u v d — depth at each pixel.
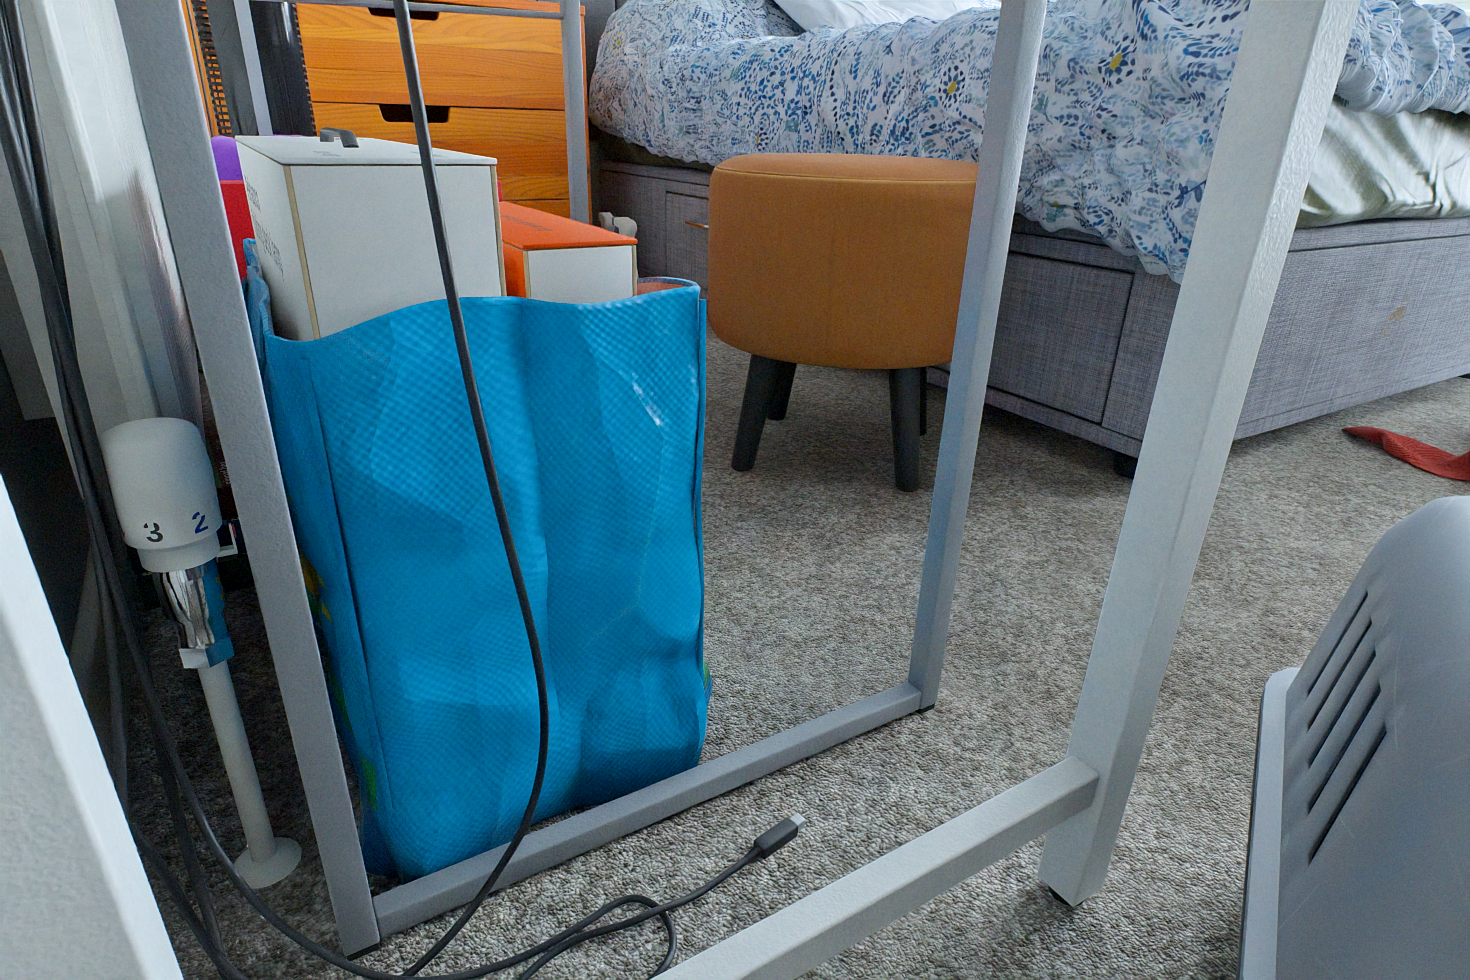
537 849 0.539
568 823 0.559
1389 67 0.963
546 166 2.058
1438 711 0.301
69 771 0.186
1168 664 0.789
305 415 0.412
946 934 0.518
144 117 0.303
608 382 0.486
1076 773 0.488
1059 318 1.204
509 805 0.537
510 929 0.513
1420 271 1.341
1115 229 1.058
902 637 0.818
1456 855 0.275
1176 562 0.430
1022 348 1.270
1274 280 0.380
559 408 0.474
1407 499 1.171
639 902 0.531
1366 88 0.935
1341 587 0.935
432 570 0.463
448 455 0.445
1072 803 0.482
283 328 0.589
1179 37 0.939
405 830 0.508
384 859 0.534
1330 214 1.088
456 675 0.498
